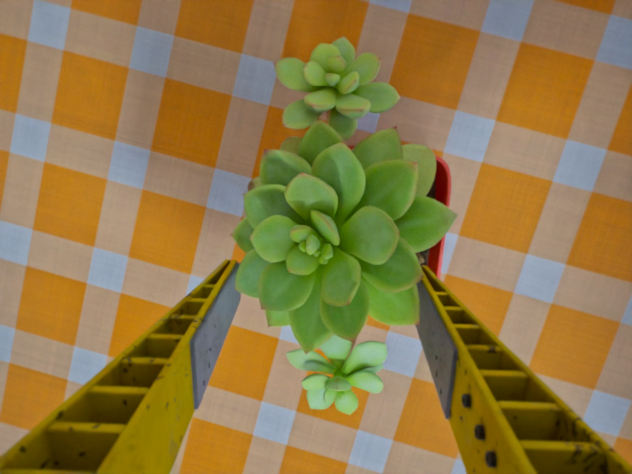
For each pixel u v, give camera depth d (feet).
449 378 0.353
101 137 0.762
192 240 0.774
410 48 0.705
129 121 0.755
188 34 0.728
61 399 0.834
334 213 0.465
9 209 0.792
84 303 0.805
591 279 0.730
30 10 0.743
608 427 0.761
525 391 0.314
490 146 0.715
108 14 0.734
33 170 0.779
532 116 0.704
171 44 0.733
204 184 0.759
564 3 0.679
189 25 0.726
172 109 0.746
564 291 0.736
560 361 0.752
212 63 0.731
